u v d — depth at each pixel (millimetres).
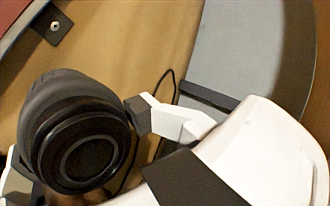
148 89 226
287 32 164
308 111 140
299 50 153
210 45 313
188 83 319
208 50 319
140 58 176
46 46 61
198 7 255
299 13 107
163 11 166
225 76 306
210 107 344
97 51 113
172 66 268
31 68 55
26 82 53
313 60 124
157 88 241
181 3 192
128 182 310
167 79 272
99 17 93
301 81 168
